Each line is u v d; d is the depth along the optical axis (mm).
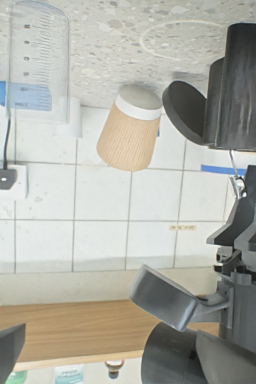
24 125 650
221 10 188
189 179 768
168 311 187
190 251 808
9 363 115
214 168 560
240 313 193
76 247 729
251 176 240
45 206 693
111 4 191
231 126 215
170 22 210
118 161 439
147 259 782
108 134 427
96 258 747
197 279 848
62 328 653
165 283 189
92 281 772
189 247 805
